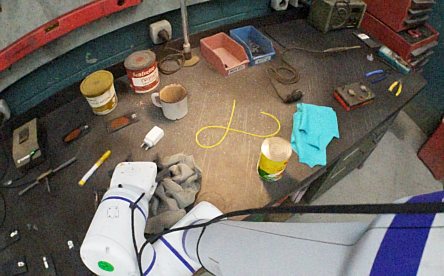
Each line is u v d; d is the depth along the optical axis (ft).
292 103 2.930
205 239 1.129
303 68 3.317
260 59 3.246
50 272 1.681
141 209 1.532
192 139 2.590
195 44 3.431
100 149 2.473
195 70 3.185
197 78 3.099
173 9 2.739
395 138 6.565
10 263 1.624
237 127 2.697
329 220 5.194
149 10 2.571
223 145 2.565
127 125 2.648
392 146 6.394
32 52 1.997
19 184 2.152
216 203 2.224
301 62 3.392
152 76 2.797
